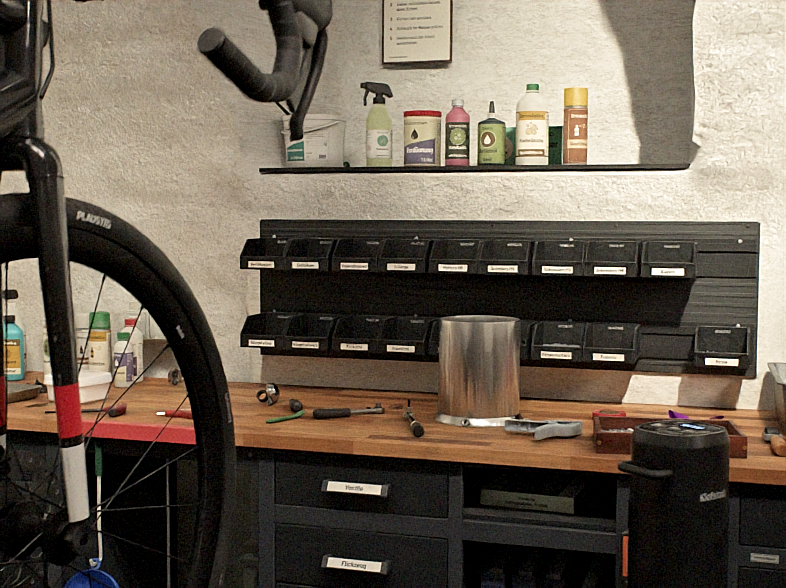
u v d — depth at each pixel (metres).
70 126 3.204
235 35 3.053
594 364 2.894
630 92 3.227
